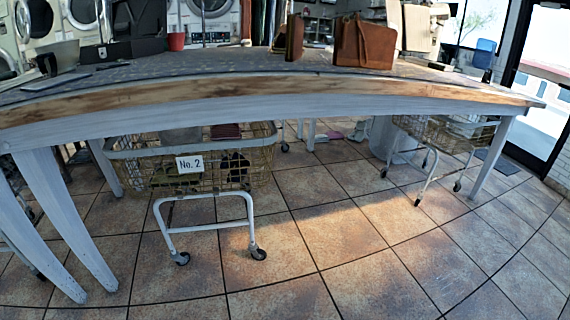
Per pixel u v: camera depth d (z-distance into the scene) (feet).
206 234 3.760
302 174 5.557
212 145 2.023
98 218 3.742
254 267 3.262
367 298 2.822
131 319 2.287
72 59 1.818
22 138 1.190
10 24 5.158
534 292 2.414
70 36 6.639
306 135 7.606
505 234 3.694
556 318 1.885
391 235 3.881
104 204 4.105
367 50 1.696
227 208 4.379
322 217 4.289
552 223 3.805
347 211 4.453
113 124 1.439
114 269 2.883
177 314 2.479
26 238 1.570
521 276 2.751
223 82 1.224
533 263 2.929
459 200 4.779
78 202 4.038
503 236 3.651
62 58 1.697
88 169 5.171
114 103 1.072
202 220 4.043
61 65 1.735
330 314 2.635
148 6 2.675
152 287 2.757
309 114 1.918
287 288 2.978
